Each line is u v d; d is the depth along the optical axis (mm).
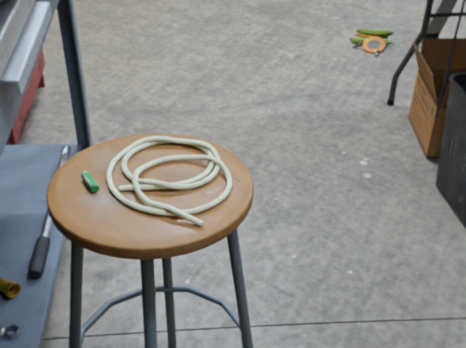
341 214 2070
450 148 2060
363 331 1670
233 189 1085
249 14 3510
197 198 1062
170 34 3263
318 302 1749
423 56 2464
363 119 2583
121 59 3005
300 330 1666
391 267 1870
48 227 1630
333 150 2388
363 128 2525
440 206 2116
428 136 2322
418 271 1860
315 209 2089
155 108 2628
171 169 1131
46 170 1882
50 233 1650
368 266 1871
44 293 1477
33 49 1057
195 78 2862
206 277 1819
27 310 1434
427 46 2455
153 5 3587
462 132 1969
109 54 3047
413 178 2246
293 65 2991
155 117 2567
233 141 2429
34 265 1501
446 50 2459
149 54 3059
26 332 1384
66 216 1018
